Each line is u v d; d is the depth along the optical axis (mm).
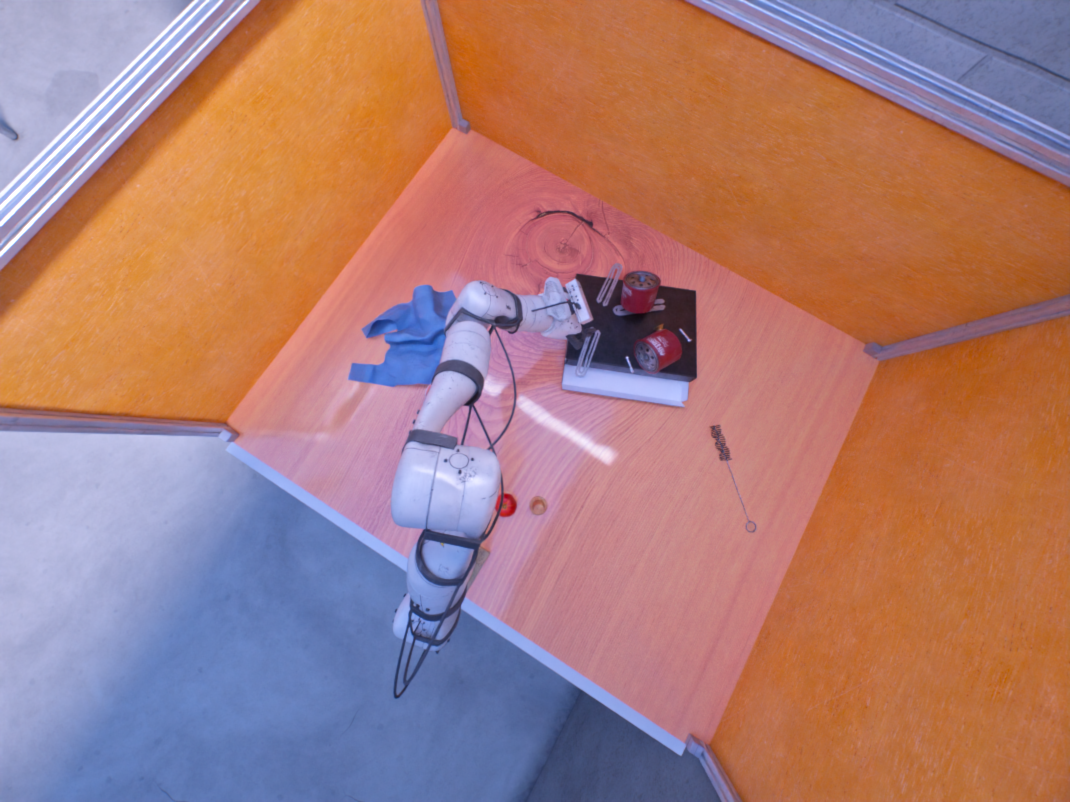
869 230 754
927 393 840
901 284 820
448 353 456
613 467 966
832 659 712
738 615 906
